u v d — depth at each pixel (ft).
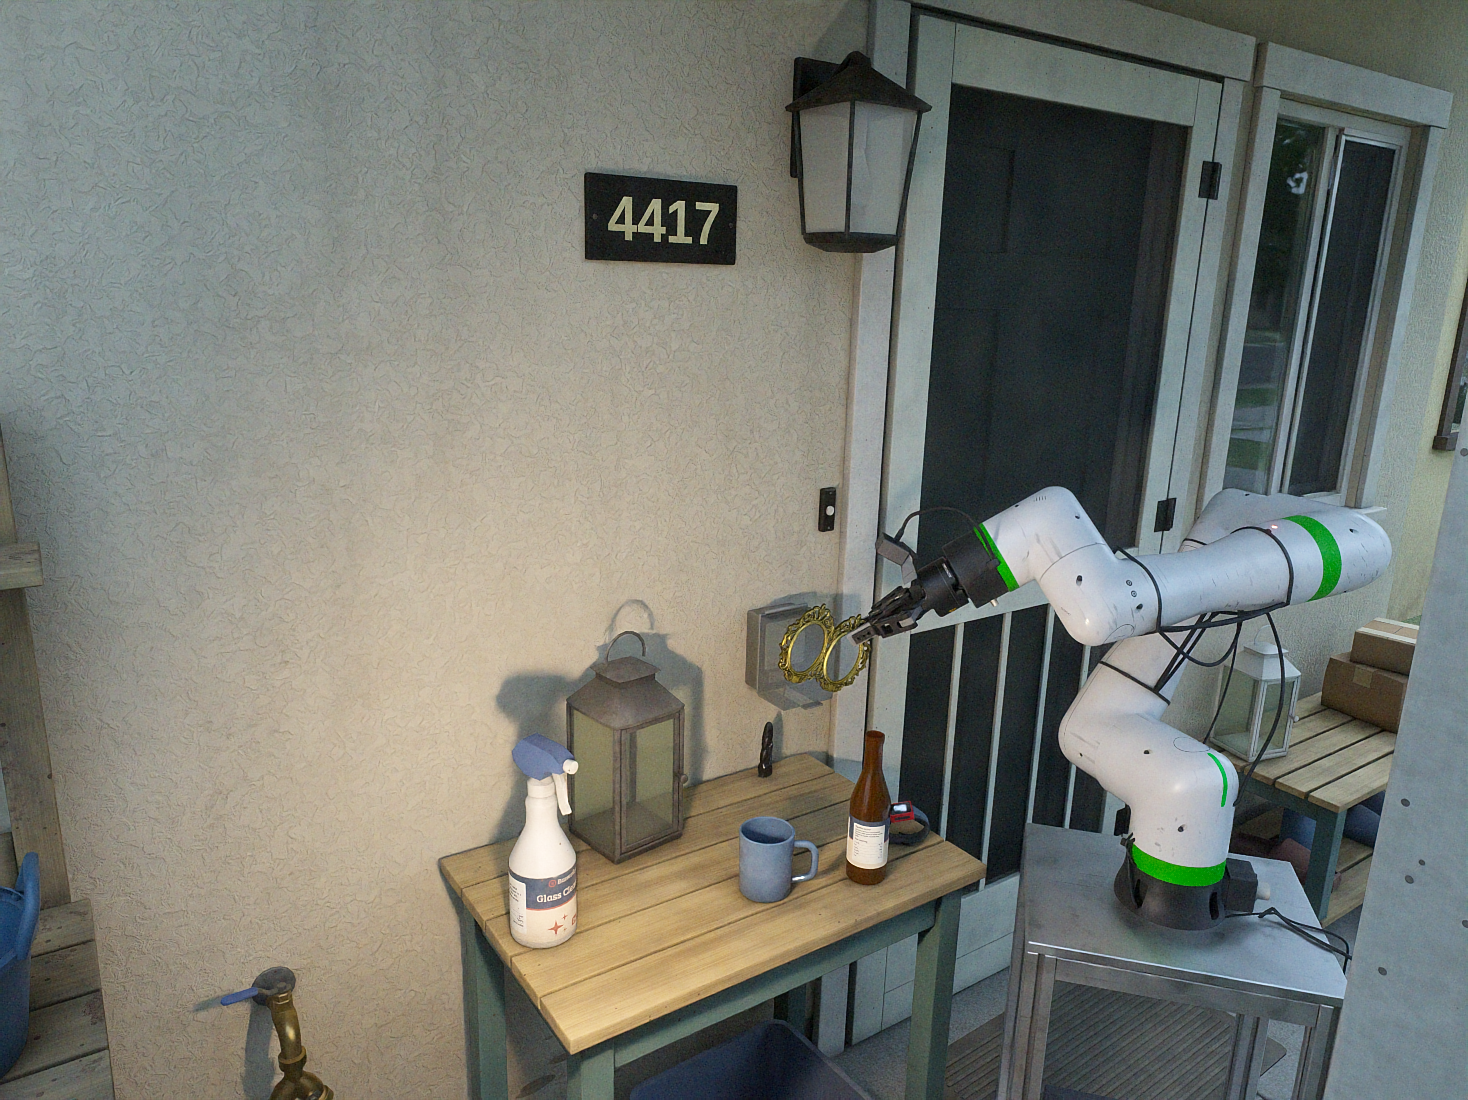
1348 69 8.052
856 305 5.846
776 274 5.541
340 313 4.339
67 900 4.001
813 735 6.464
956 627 6.900
